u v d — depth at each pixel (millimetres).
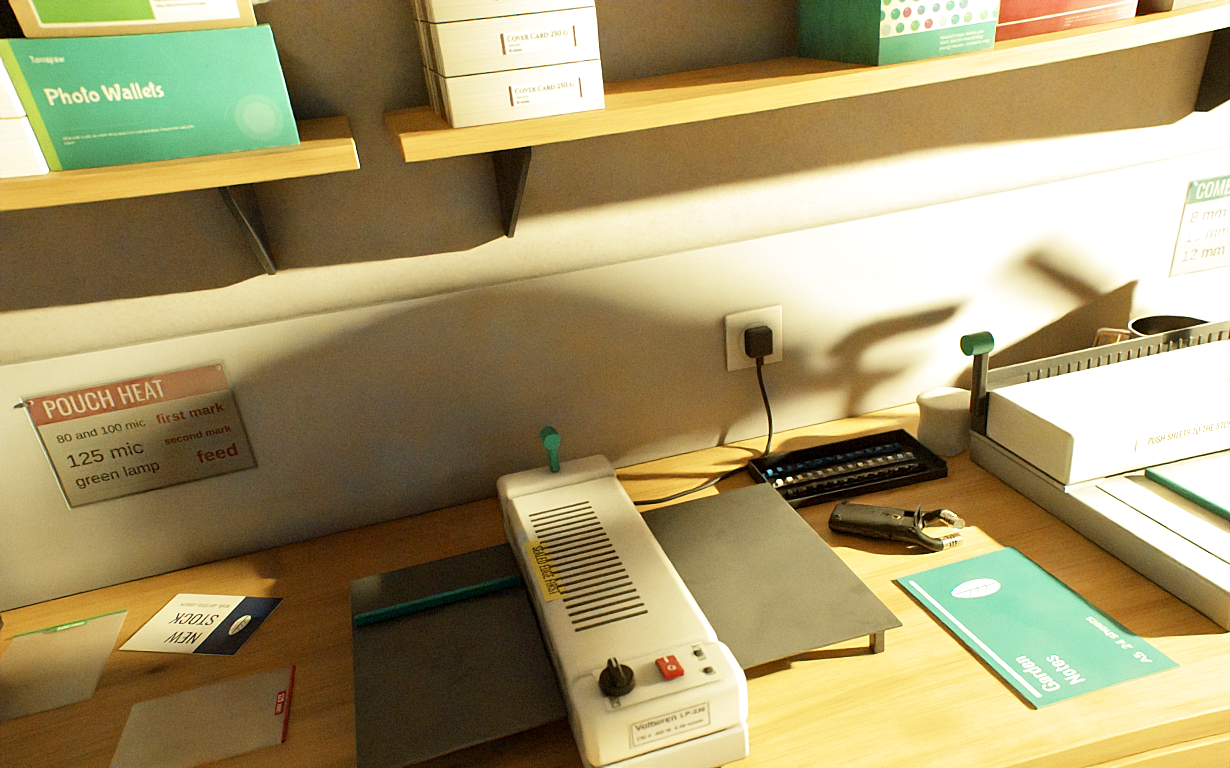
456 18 841
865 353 1365
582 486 1088
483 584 1000
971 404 1189
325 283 1128
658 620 850
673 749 785
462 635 944
